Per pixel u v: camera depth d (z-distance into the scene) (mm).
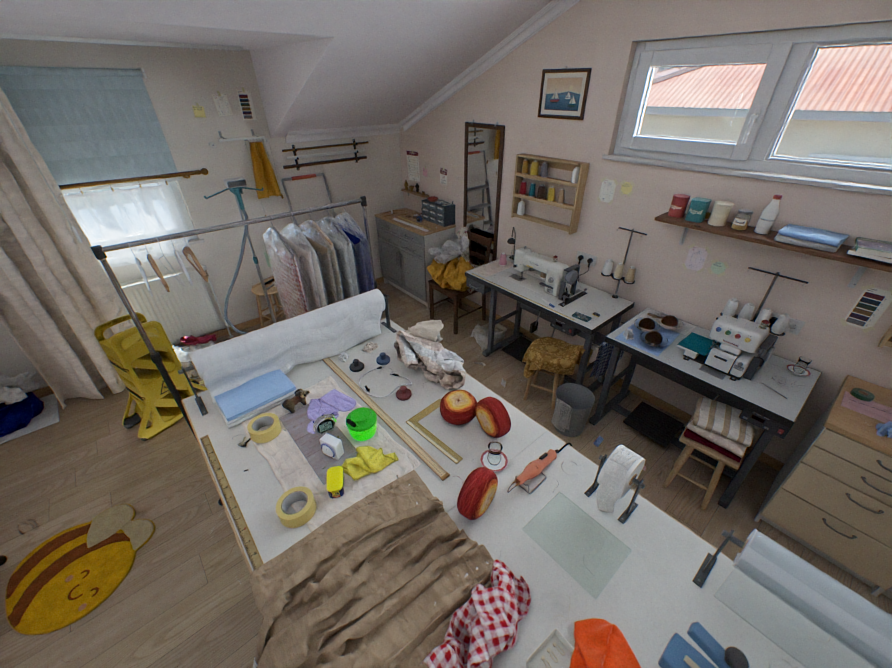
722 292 2335
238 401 1631
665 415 2717
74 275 2714
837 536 1880
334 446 1402
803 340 2124
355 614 990
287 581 1052
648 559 1144
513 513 1265
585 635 973
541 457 1372
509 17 2450
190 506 2266
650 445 2628
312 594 1034
